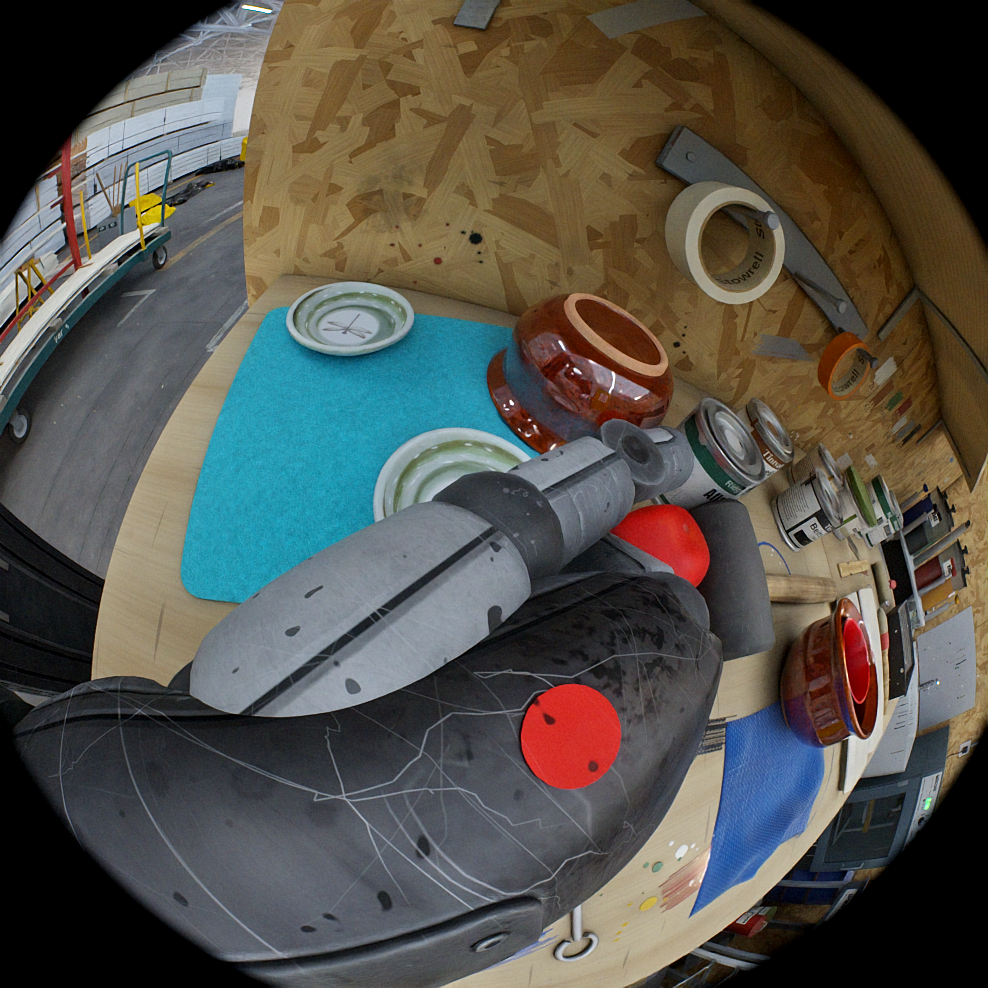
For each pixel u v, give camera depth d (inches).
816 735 5.01
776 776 5.80
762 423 10.21
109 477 29.64
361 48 3.18
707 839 4.46
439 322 10.87
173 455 5.82
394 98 5.23
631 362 7.39
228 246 66.22
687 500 8.95
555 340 7.56
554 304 8.09
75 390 30.20
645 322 12.80
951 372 5.91
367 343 8.82
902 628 13.92
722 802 5.20
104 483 28.81
